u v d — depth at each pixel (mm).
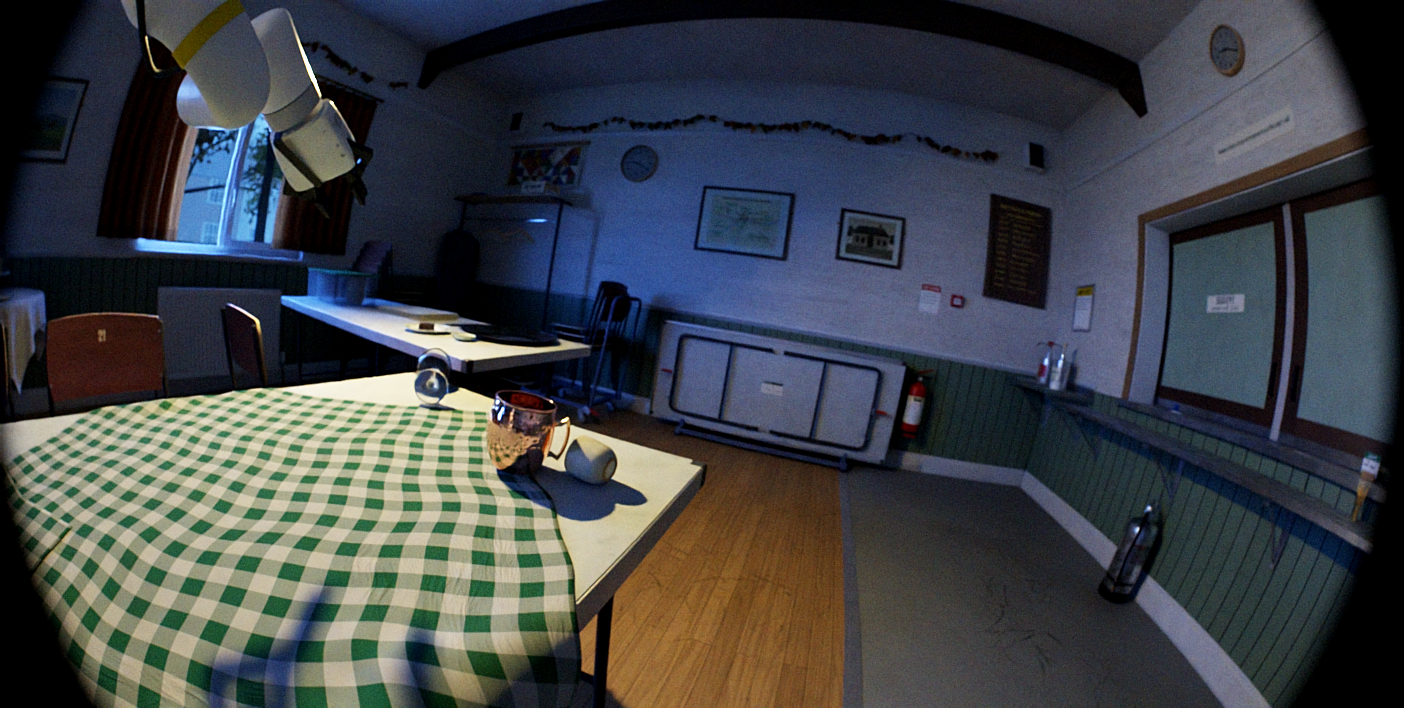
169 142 933
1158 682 489
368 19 2089
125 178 676
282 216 1996
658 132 3409
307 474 352
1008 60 1907
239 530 213
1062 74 1758
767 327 3214
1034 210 2526
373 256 2538
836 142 2980
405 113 2823
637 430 3078
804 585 1430
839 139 2987
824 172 3040
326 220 2372
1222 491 692
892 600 1330
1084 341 2121
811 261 3106
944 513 2150
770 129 3093
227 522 210
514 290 3930
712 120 3253
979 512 2162
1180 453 831
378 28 2219
